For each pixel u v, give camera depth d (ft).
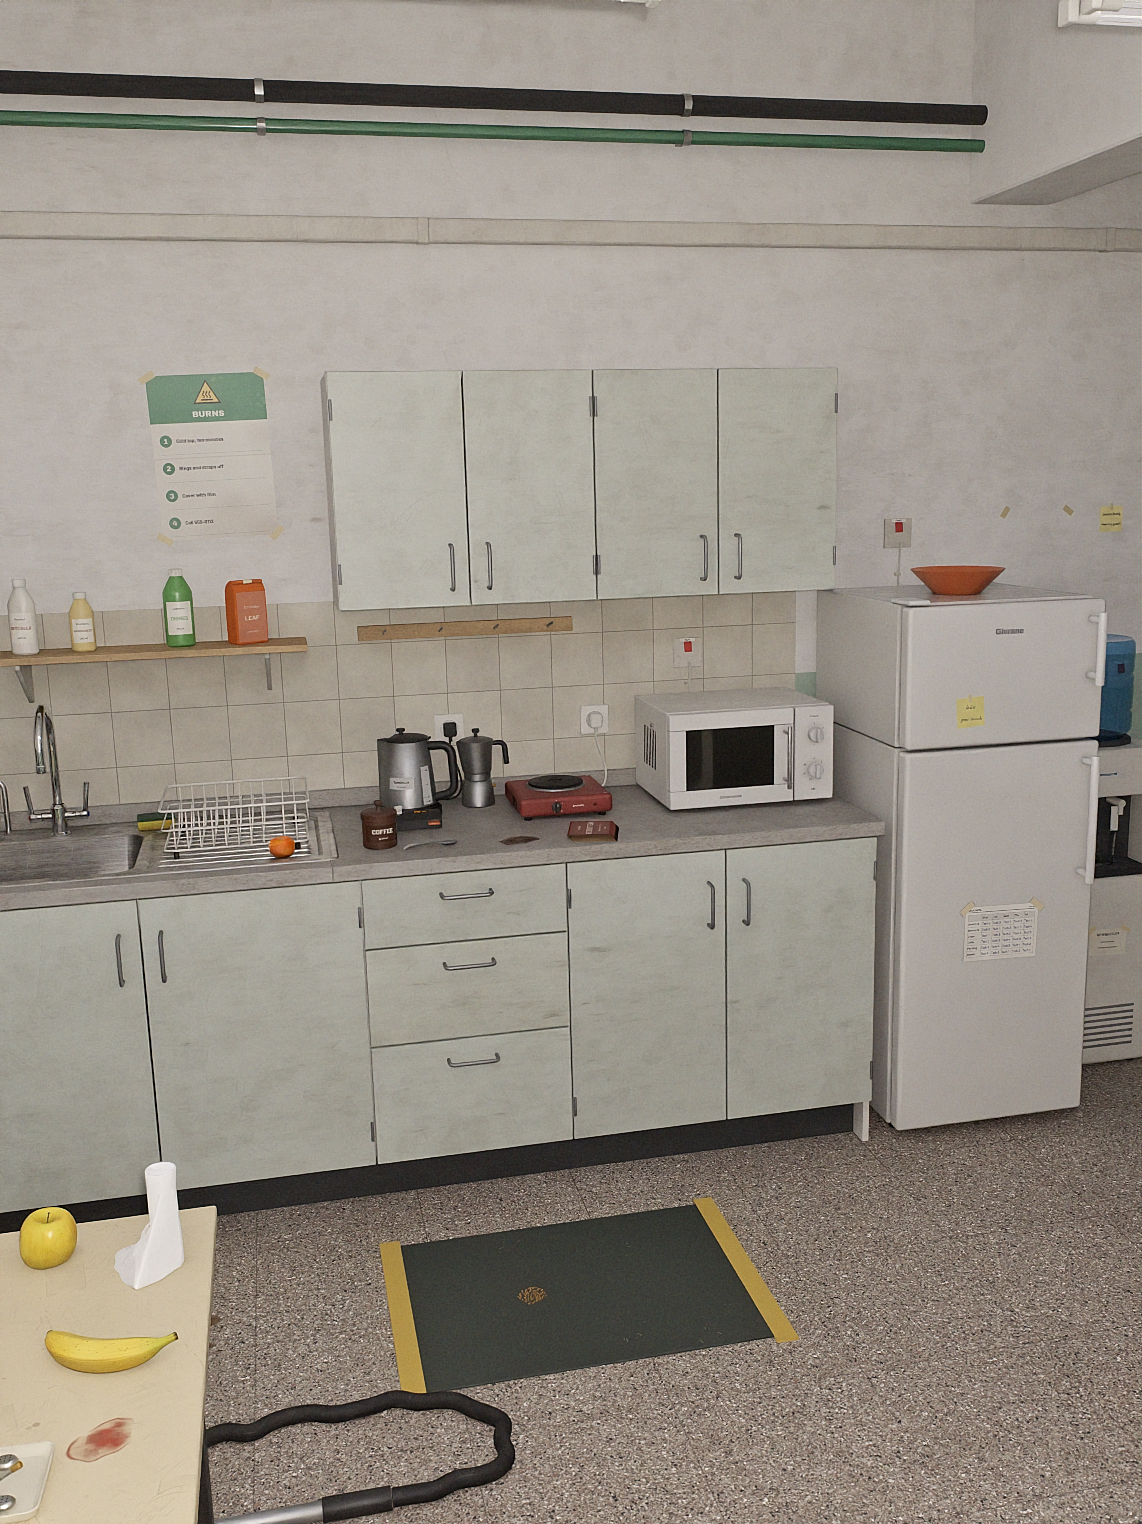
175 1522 4.604
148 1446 4.973
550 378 11.168
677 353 12.443
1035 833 11.753
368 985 10.807
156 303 11.412
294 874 10.478
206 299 11.491
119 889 10.210
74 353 11.347
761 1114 11.796
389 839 11.002
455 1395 8.749
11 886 10.223
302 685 12.255
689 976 11.401
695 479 11.591
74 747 11.926
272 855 10.949
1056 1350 9.208
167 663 11.964
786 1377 9.002
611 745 12.994
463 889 10.830
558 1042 11.255
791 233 12.339
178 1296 5.890
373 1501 7.849
